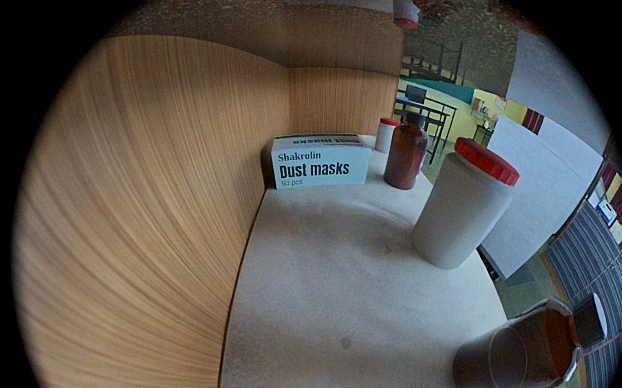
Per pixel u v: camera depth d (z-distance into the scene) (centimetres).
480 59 5.8
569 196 28.3
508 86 7.5
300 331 18.6
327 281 22.5
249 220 27.4
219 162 16.4
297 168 31.6
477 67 7.9
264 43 11.9
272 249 25.4
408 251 25.8
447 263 22.6
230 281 20.8
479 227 16.5
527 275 94.6
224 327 18.2
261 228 27.9
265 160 33.6
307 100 51.6
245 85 17.7
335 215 30.1
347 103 52.8
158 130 7.0
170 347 9.2
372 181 37.9
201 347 13.1
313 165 31.7
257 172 29.5
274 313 19.7
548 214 43.5
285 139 32.1
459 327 18.4
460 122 302.5
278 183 33.5
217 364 15.2
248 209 26.7
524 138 42.6
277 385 14.9
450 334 17.9
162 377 7.5
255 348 17.1
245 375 15.2
